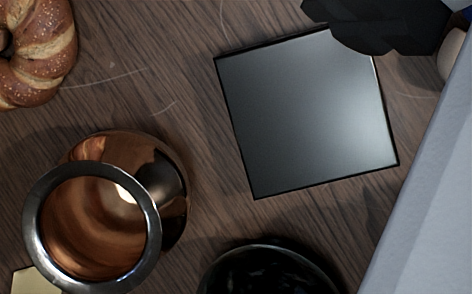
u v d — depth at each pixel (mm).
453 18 587
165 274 661
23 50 604
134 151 567
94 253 618
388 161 586
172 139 635
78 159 565
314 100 584
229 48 613
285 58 580
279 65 581
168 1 611
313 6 138
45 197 534
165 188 566
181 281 661
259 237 644
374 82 575
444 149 88
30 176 658
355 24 141
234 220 643
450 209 83
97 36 625
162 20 615
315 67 578
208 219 646
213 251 651
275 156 597
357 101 580
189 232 650
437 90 600
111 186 646
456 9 137
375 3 128
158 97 629
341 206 629
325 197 629
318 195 630
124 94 632
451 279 80
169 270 660
